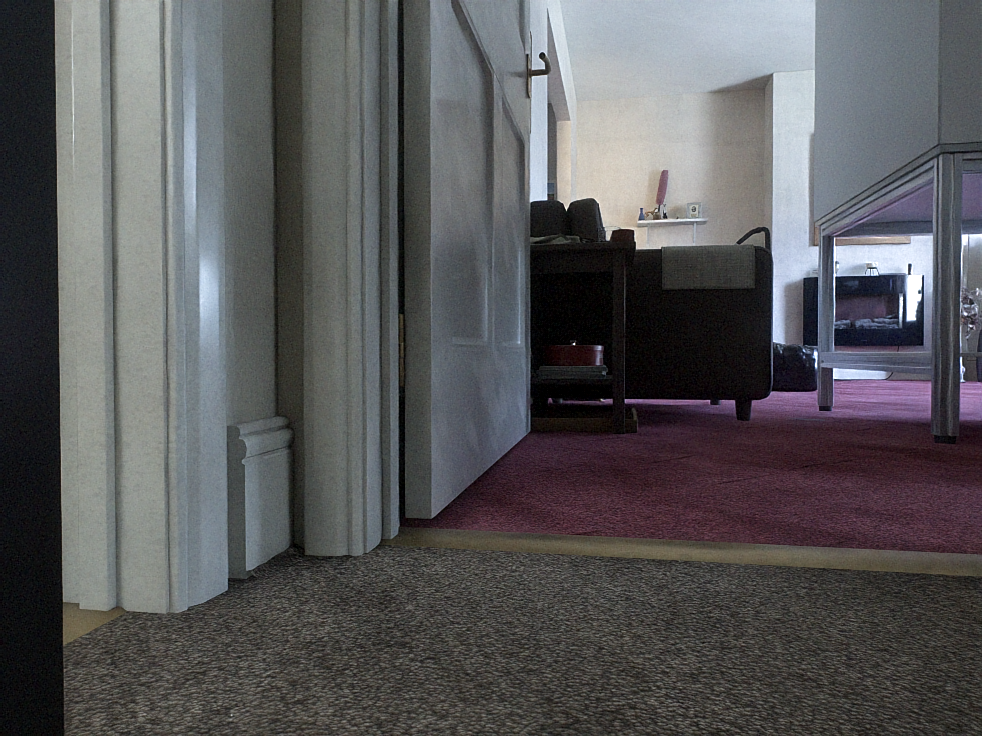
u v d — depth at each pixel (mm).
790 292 5934
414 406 925
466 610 628
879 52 2122
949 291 1769
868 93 2211
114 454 626
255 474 736
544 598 659
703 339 2340
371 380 819
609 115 6538
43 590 134
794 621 601
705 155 6382
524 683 489
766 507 1044
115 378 625
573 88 6143
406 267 923
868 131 2210
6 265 126
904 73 1943
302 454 821
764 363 2309
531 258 2025
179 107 620
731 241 6354
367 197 804
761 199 6298
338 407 795
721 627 589
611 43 5361
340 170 791
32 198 132
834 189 2540
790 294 5935
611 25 5067
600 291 2401
